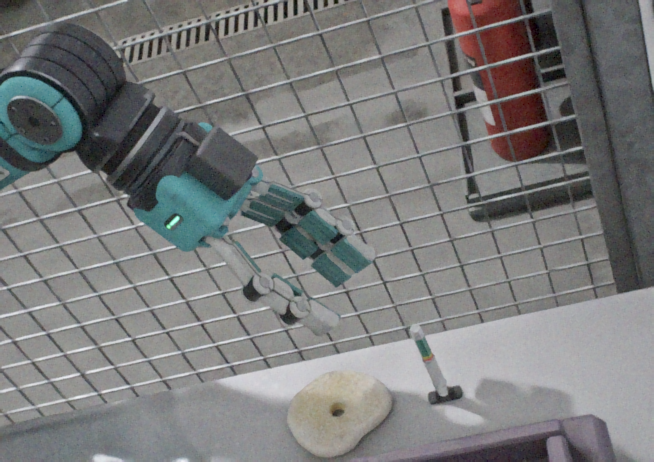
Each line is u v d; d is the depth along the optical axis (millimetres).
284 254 1403
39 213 2611
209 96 2689
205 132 749
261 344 2137
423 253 2153
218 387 920
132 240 2446
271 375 910
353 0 2750
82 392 2205
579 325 846
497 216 2153
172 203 728
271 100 2603
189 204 725
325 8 2766
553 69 2279
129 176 728
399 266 2151
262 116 2576
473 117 2299
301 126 2509
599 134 1247
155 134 724
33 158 756
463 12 1929
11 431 962
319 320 762
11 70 703
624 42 1137
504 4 1917
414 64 2522
